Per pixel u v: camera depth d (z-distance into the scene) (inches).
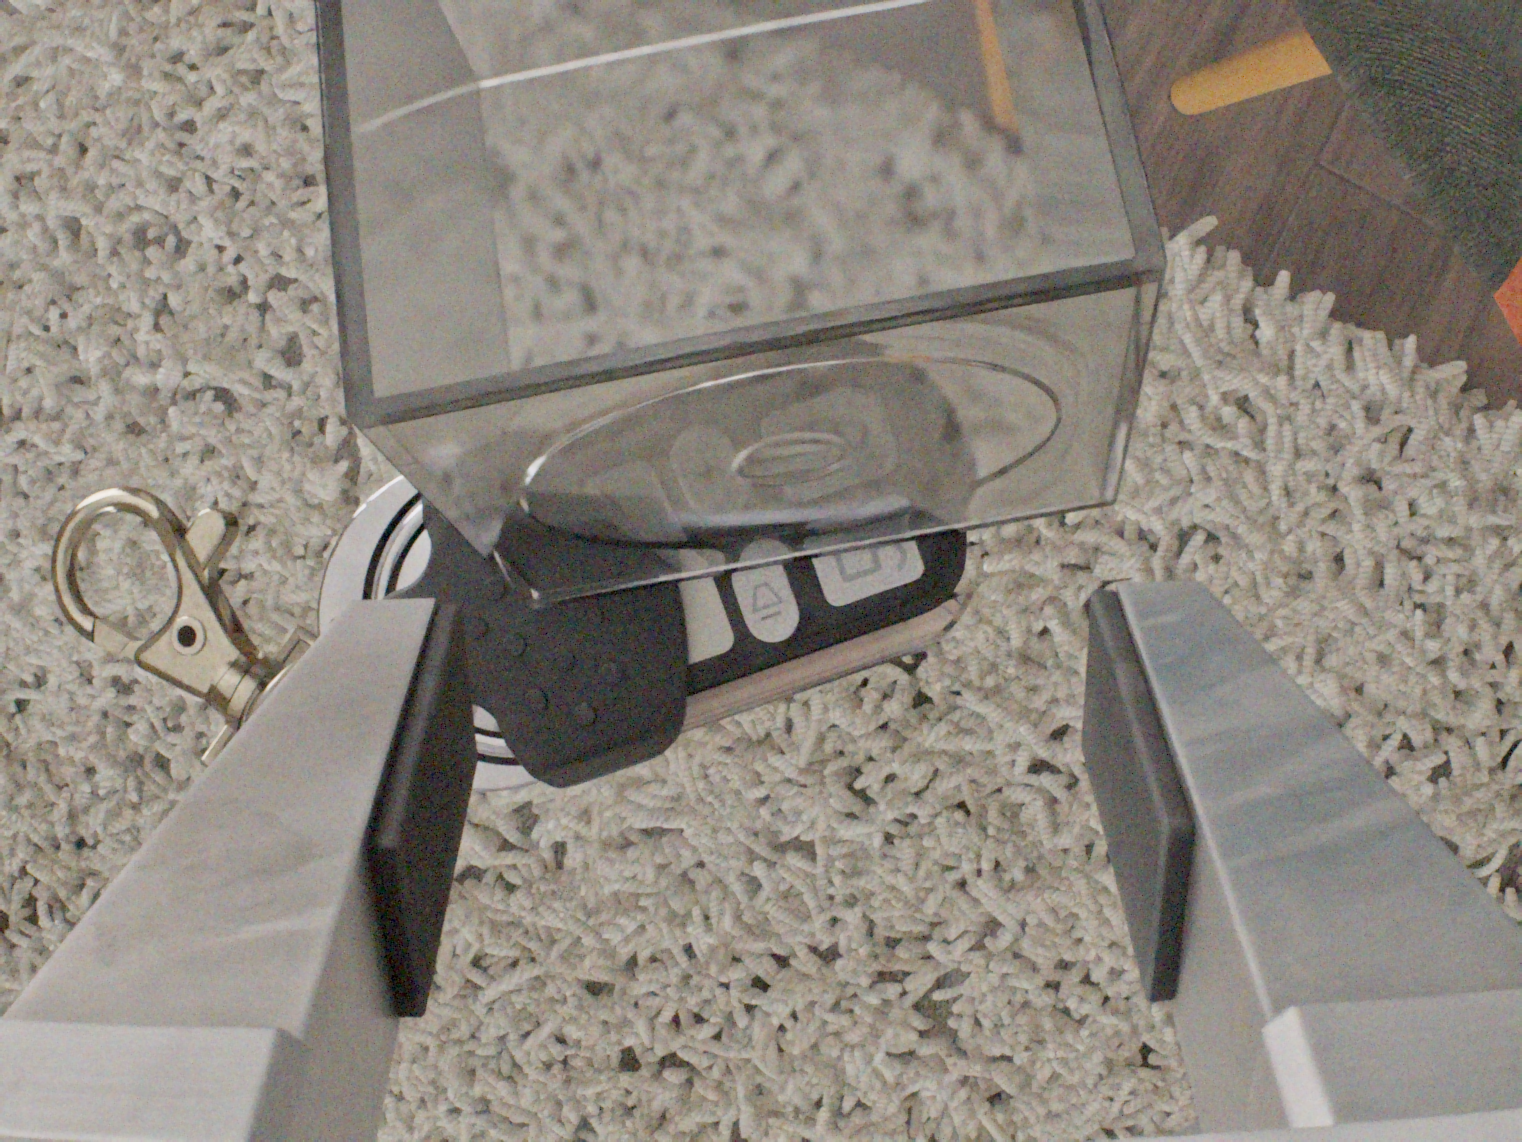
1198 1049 4.74
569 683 10.29
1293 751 4.99
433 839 5.30
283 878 4.59
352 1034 4.53
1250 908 4.39
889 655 10.35
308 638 11.11
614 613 10.22
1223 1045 4.46
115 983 4.22
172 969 4.27
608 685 10.27
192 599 10.86
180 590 10.88
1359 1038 3.80
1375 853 4.56
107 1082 3.76
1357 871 4.50
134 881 4.58
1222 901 4.48
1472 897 4.37
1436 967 4.15
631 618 10.22
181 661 10.88
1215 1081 4.54
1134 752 5.19
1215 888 4.56
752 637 10.29
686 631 10.26
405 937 4.93
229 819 4.83
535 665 10.29
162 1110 3.69
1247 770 4.92
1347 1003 3.90
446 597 10.30
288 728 5.23
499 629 10.29
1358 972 4.15
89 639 11.10
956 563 10.16
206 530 10.89
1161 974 4.99
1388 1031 3.81
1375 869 4.50
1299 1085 3.73
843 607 10.23
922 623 10.26
